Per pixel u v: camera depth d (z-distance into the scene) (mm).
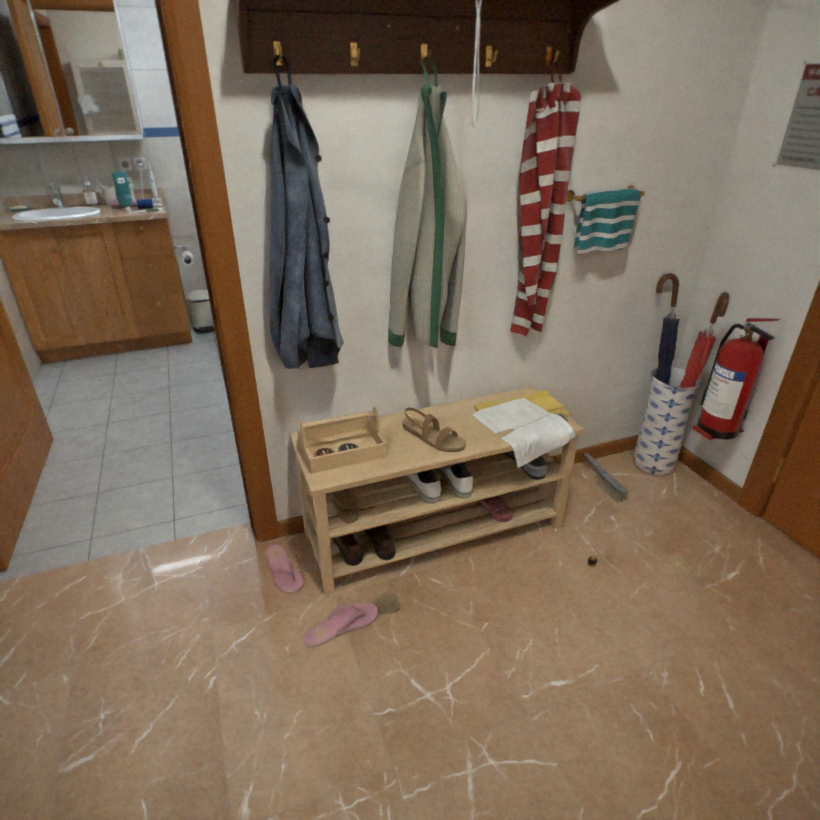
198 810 1373
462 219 1685
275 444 2002
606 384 2454
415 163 1603
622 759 1476
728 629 1823
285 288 1609
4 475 2140
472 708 1595
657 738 1523
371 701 1613
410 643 1778
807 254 1922
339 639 1791
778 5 1866
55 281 3301
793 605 1906
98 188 3510
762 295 2103
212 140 1483
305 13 1422
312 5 1420
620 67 1805
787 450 2120
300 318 1622
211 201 1550
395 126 1645
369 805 1383
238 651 1753
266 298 1746
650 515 2297
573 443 2036
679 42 1836
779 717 1572
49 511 2319
